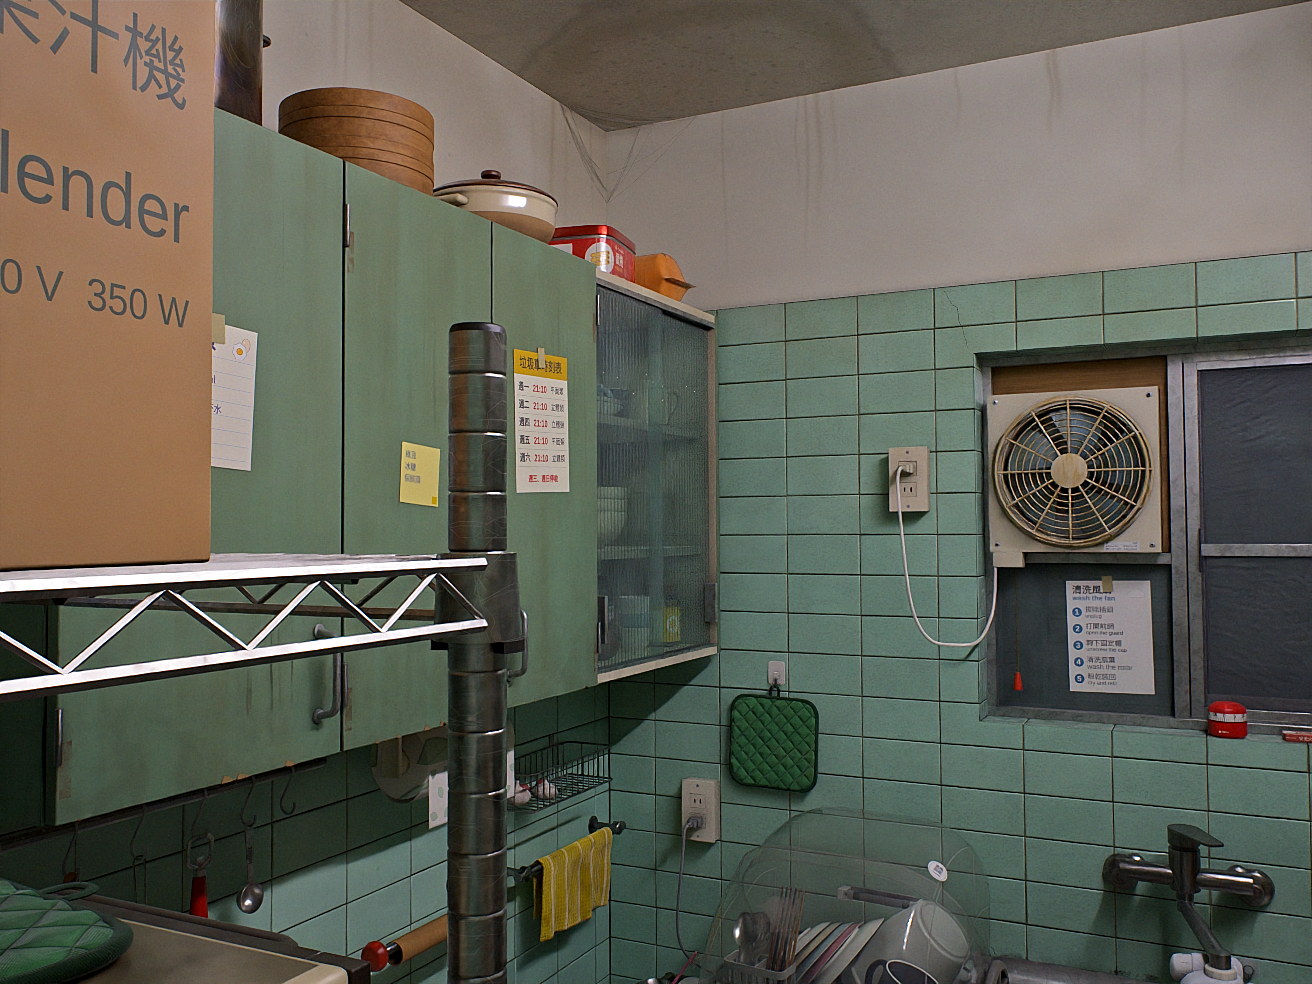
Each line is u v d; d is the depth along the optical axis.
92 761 1.017
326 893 1.693
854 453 2.246
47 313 0.346
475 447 0.476
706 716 2.374
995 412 2.155
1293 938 1.882
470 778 0.471
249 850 1.498
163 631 1.088
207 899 1.496
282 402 1.233
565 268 1.774
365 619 0.397
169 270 0.389
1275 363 1.991
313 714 1.263
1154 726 2.055
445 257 1.499
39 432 0.343
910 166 2.214
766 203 2.349
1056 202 2.089
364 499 1.347
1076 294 2.067
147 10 0.383
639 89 2.283
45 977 0.413
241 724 1.172
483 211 1.750
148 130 0.382
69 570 0.351
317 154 1.289
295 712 1.240
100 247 0.364
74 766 1.001
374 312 1.370
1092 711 2.121
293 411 1.247
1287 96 1.924
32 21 0.343
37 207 0.343
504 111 2.166
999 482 2.148
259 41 1.271
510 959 2.120
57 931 0.449
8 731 1.014
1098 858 2.021
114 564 0.367
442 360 1.488
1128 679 2.097
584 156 2.430
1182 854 1.869
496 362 0.482
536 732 2.217
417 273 1.446
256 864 1.572
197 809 1.485
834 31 2.020
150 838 1.419
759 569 2.330
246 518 1.184
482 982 0.469
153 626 1.078
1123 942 1.999
